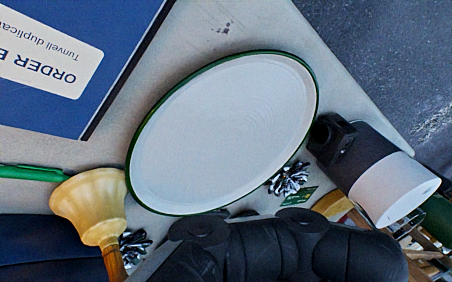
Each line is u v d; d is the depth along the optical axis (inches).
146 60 10.95
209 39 11.61
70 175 12.73
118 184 13.26
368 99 20.51
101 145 12.46
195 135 14.18
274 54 12.69
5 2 7.77
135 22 9.39
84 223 12.03
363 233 4.57
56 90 9.62
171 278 3.42
